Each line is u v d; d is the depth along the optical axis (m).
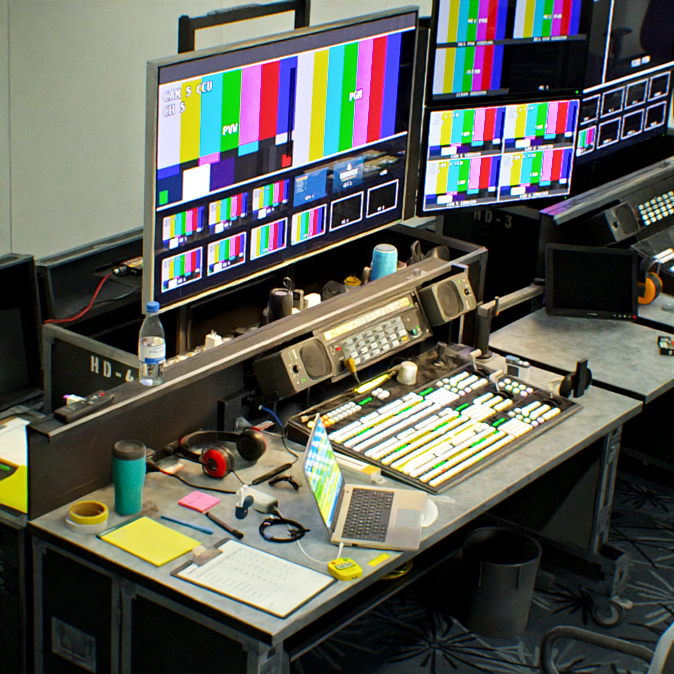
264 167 5.087
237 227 5.062
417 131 5.709
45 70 6.488
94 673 4.225
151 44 6.922
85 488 4.327
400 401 4.871
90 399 4.210
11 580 4.417
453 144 5.804
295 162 5.204
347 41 5.248
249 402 4.706
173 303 4.916
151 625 4.045
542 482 5.278
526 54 5.817
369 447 4.605
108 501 4.314
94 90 6.731
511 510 5.380
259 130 5.019
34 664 4.361
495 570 5.114
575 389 5.077
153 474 4.467
